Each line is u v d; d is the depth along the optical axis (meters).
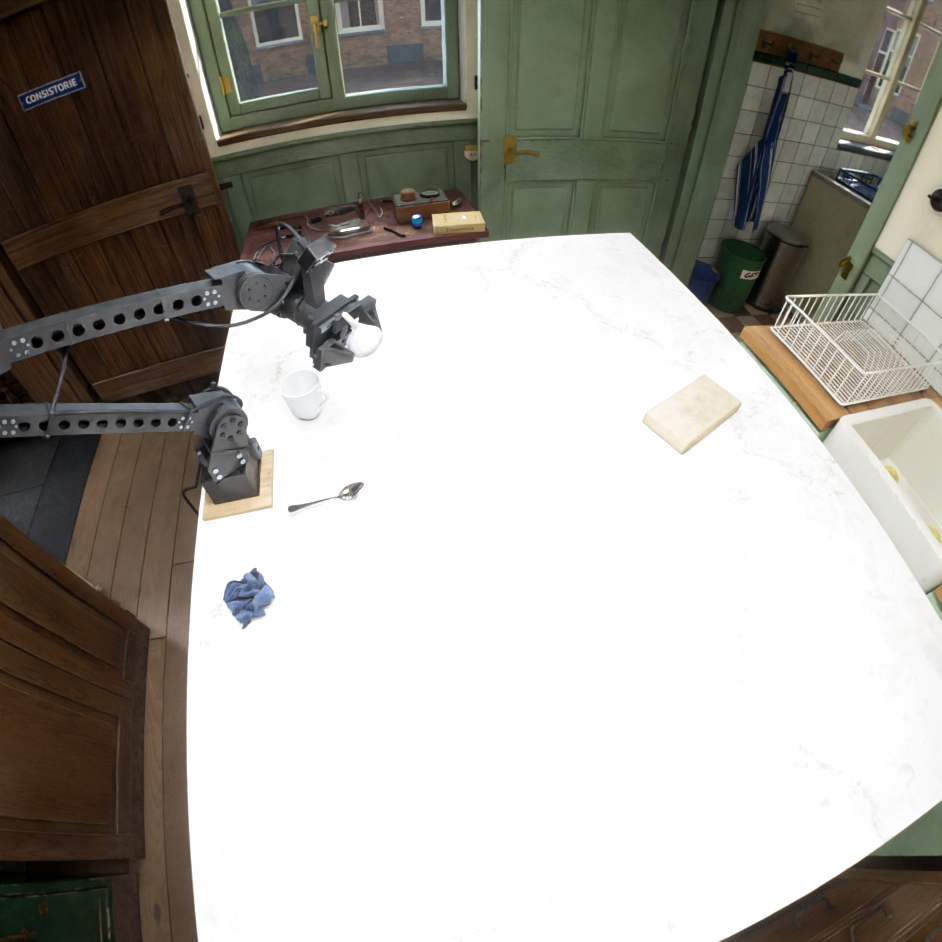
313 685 0.642
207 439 0.778
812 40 1.620
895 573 0.710
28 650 0.936
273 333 1.145
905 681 0.592
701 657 0.652
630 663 0.653
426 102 1.793
